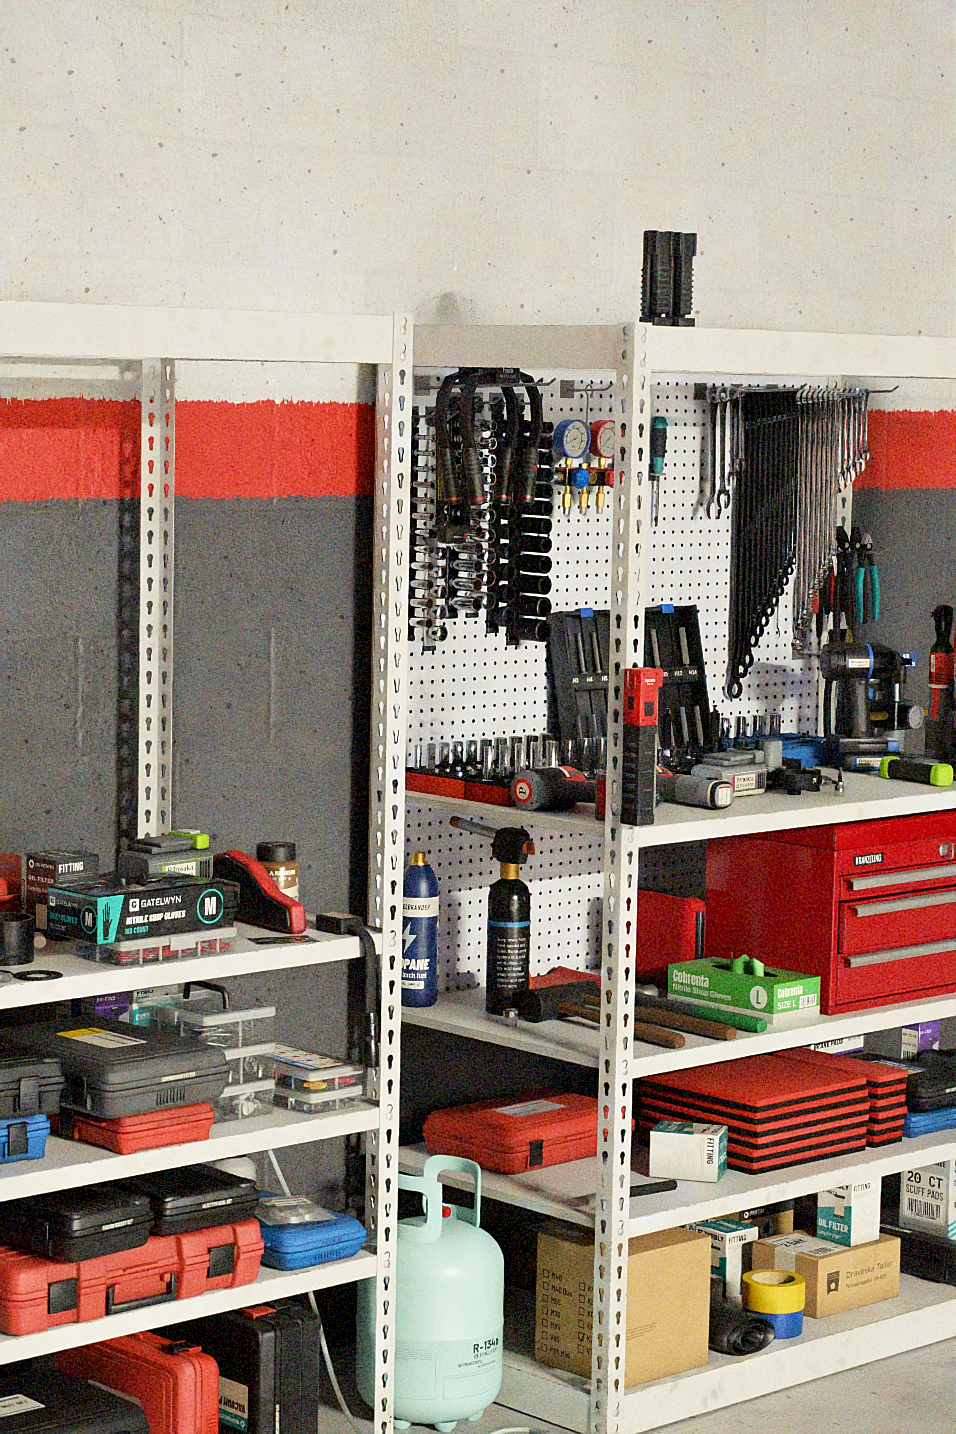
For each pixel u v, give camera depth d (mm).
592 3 5787
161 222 5162
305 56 5337
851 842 5517
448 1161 5318
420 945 5505
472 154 5618
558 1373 5301
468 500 5323
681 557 5992
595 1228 5156
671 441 5940
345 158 5418
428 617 5479
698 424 5986
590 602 5831
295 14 5314
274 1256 4674
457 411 5468
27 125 4966
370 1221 5572
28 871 4637
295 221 5355
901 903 5577
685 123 5984
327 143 5387
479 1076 5842
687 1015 5502
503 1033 5318
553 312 5792
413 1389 5165
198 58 5183
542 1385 5274
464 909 5682
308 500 5432
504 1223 5923
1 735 5039
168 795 5150
